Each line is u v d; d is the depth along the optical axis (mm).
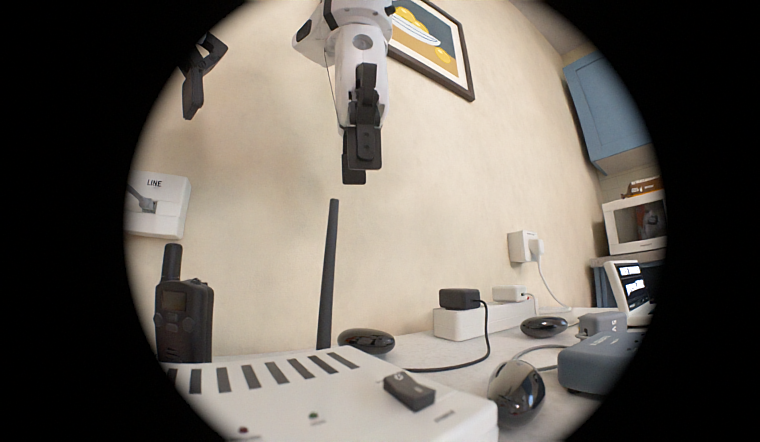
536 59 1175
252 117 333
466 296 339
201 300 157
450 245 511
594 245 1092
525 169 780
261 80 348
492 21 943
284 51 377
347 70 216
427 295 452
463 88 628
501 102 783
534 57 1163
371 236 409
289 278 325
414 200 478
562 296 781
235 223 299
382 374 127
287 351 279
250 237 307
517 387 122
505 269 609
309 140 377
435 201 511
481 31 840
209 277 272
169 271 160
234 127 316
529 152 827
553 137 1020
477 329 349
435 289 466
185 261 259
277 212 332
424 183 502
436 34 630
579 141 1293
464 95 637
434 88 586
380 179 441
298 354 159
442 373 216
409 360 255
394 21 539
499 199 652
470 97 645
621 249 959
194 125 286
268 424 74
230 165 307
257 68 347
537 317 323
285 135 357
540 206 794
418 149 511
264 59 355
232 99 319
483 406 89
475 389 179
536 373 141
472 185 594
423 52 575
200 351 149
